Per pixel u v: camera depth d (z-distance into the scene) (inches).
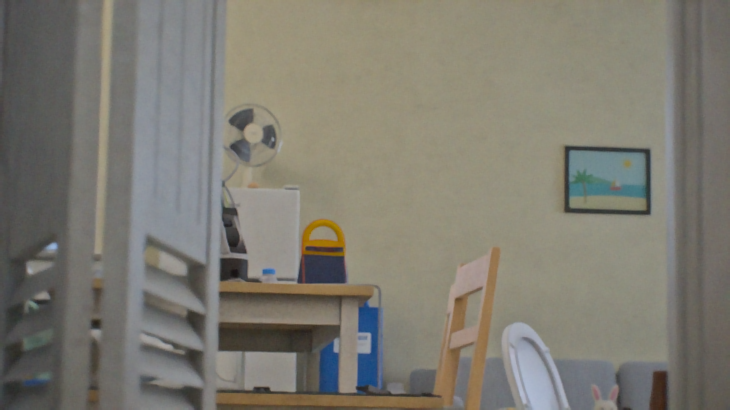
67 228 68.44
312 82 324.97
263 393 161.03
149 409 71.87
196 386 80.93
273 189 297.88
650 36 332.93
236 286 180.39
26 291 76.77
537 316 323.56
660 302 326.31
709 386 84.95
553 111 329.02
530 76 329.45
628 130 330.04
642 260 327.01
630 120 330.34
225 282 180.33
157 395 74.93
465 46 328.91
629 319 325.28
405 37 327.94
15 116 81.44
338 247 203.02
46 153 73.97
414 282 322.02
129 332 68.33
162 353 76.21
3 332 80.35
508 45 329.80
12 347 80.39
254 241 296.17
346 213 322.40
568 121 329.06
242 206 296.74
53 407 68.66
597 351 323.86
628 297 325.81
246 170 310.55
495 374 311.51
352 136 324.41
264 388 167.25
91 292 68.35
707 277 85.66
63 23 72.43
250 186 302.32
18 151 80.12
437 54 328.15
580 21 331.88
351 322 182.52
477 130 327.02
